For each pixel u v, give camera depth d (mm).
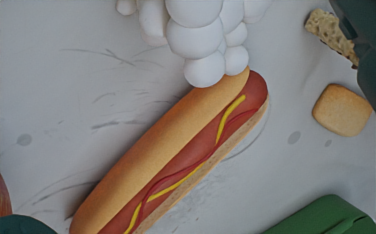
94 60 232
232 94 247
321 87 328
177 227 339
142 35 182
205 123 248
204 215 347
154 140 251
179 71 261
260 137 326
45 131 241
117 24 227
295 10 276
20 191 254
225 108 255
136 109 262
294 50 295
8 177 245
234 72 196
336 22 263
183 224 341
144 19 163
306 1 277
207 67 170
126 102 256
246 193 356
